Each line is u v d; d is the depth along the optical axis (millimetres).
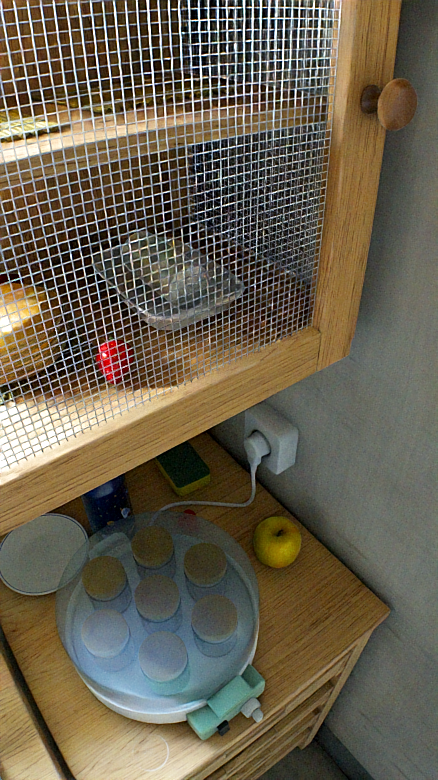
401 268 453
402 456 552
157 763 532
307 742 1168
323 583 713
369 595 695
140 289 520
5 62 444
